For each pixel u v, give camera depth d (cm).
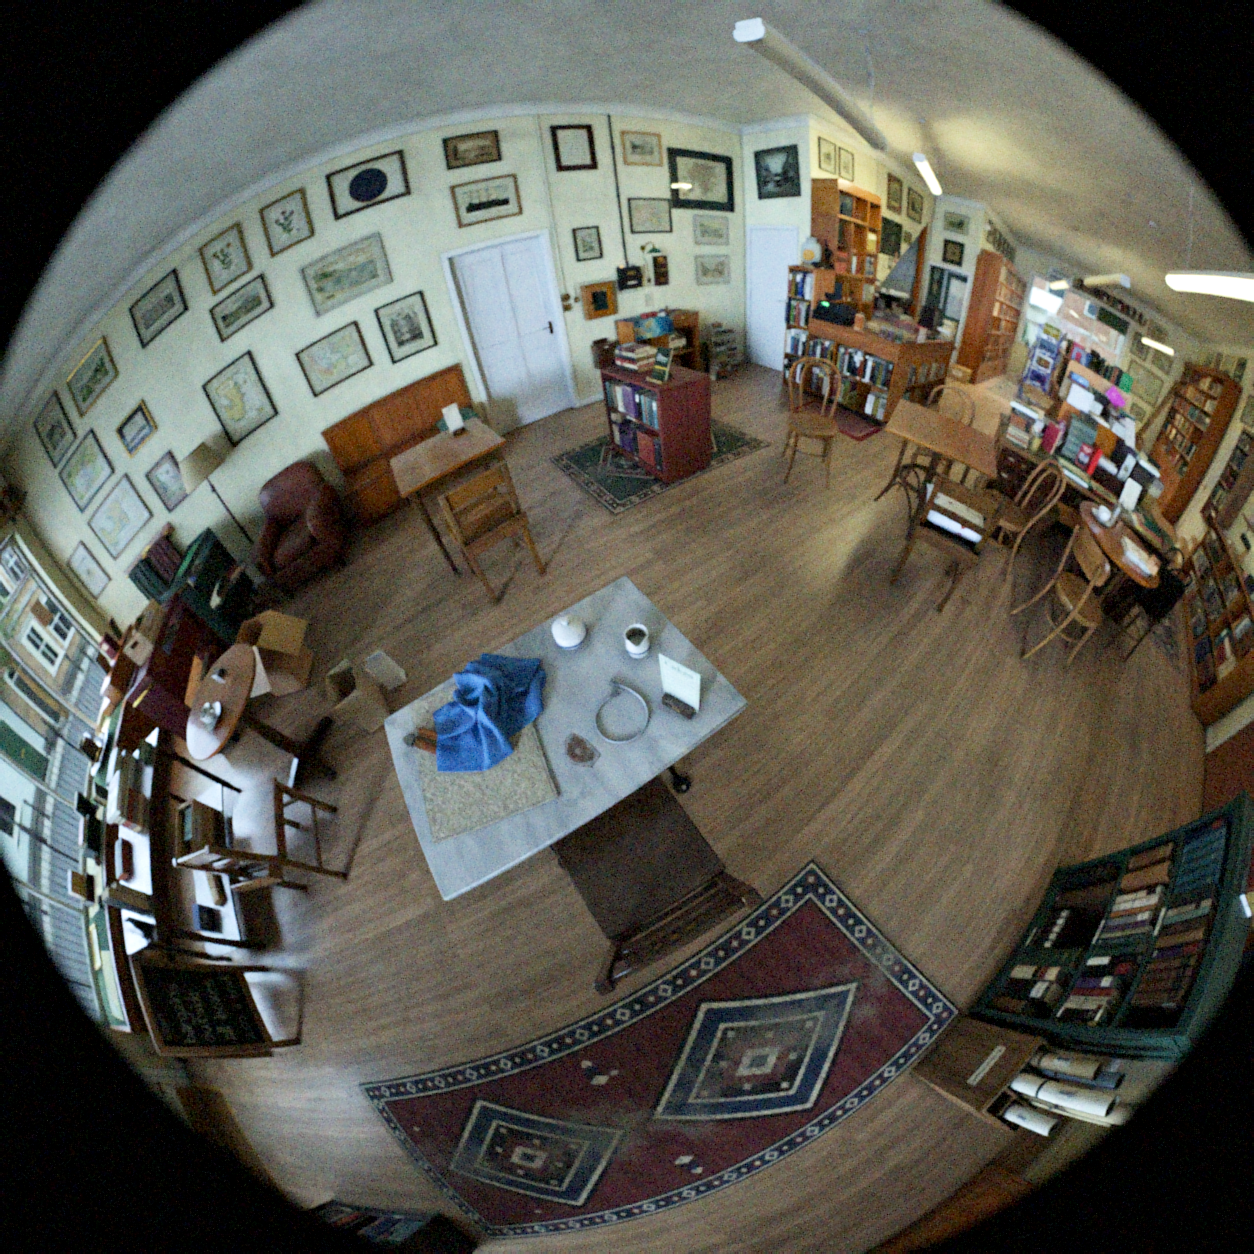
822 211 256.6
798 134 193.6
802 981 94.7
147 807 61.0
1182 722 97.2
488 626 215.6
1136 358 269.2
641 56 83.7
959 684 164.2
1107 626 165.1
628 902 89.1
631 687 104.7
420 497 198.8
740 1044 80.5
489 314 291.2
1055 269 321.0
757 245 350.7
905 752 148.2
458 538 182.2
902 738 152.6
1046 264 335.6
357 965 94.0
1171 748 92.7
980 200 238.8
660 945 59.4
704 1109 61.0
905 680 170.8
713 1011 91.4
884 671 175.7
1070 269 290.7
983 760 136.9
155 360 89.4
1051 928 65.5
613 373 262.2
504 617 218.9
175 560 186.2
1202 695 91.5
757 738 162.8
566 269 292.3
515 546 256.5
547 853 136.9
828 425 251.5
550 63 79.8
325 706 185.4
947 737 148.3
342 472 286.9
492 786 88.2
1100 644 158.2
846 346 330.9
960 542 166.2
